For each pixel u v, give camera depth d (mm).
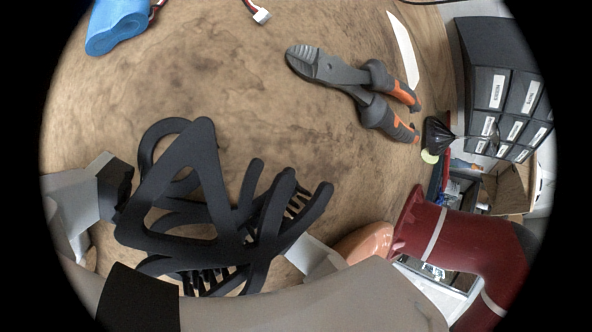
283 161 89
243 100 70
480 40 75
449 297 1079
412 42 211
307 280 63
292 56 74
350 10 99
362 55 115
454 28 133
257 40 66
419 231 226
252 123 75
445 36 154
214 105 63
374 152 144
